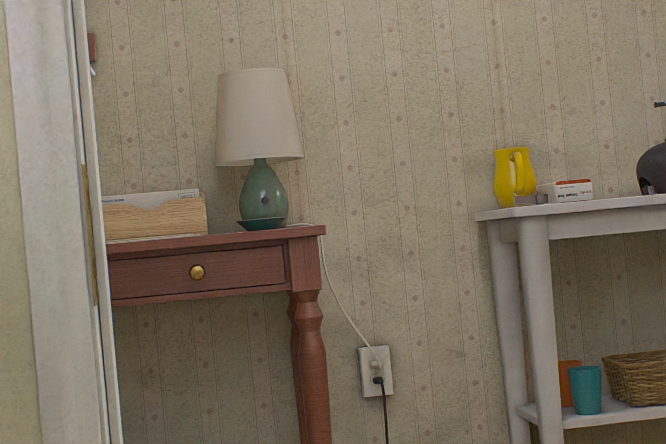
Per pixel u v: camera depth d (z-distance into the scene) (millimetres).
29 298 1138
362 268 2630
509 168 2544
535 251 2329
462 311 2656
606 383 2694
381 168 2641
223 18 2605
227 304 2590
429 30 2663
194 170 2588
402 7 2657
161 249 2240
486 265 2666
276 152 2383
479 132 2672
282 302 2605
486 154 2672
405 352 2637
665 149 2519
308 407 2296
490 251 2613
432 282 2649
